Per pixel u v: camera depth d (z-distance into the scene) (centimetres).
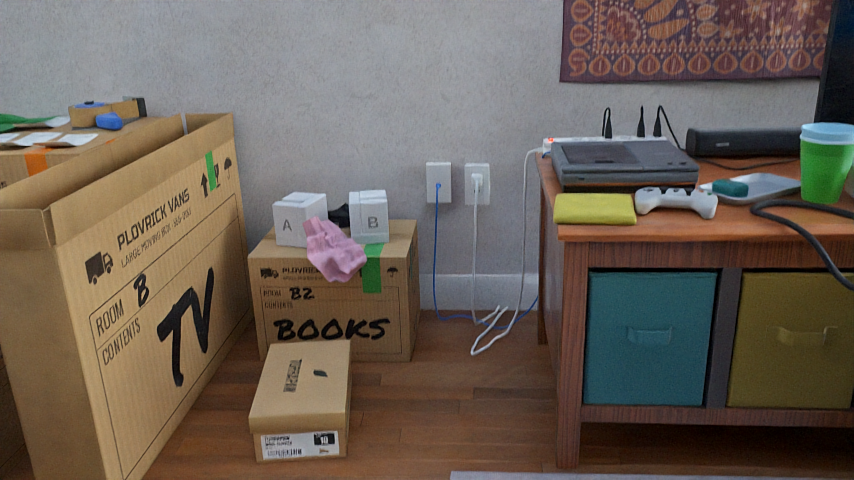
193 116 198.8
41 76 202.7
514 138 198.3
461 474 142.6
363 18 190.4
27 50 200.5
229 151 196.0
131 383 141.5
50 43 199.3
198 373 174.3
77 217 122.2
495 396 170.4
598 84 191.5
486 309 215.5
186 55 197.4
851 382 134.3
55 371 125.0
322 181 207.0
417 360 187.8
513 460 147.5
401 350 186.2
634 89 191.3
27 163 159.5
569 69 190.4
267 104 200.4
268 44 194.7
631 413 139.3
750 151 165.4
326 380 158.0
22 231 115.6
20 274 118.9
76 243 122.6
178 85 200.5
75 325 122.3
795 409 136.8
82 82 202.4
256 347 197.6
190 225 169.8
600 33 186.5
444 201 203.9
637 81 189.7
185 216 167.0
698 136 165.3
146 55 198.3
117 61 199.5
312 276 180.8
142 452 146.0
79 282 123.5
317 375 160.1
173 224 160.6
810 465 143.4
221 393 175.6
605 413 139.8
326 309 183.7
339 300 182.6
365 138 201.6
